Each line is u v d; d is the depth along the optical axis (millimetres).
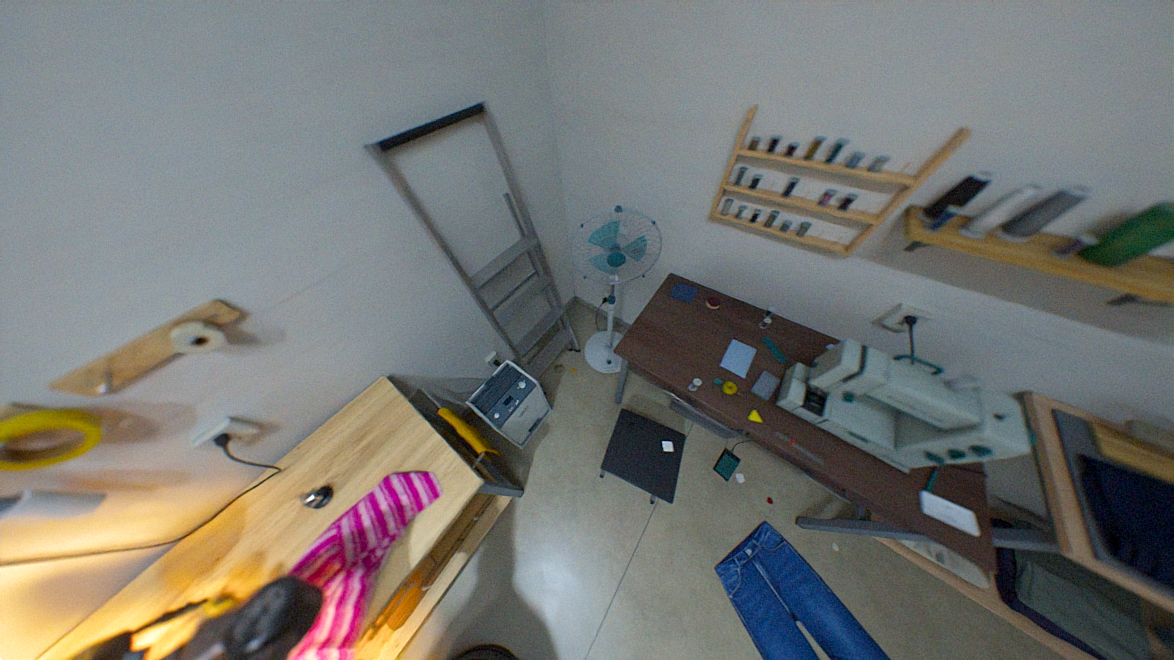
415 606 1083
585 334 2086
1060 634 929
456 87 841
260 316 711
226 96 525
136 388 598
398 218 876
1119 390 733
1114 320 658
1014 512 1168
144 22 436
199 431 717
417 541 741
